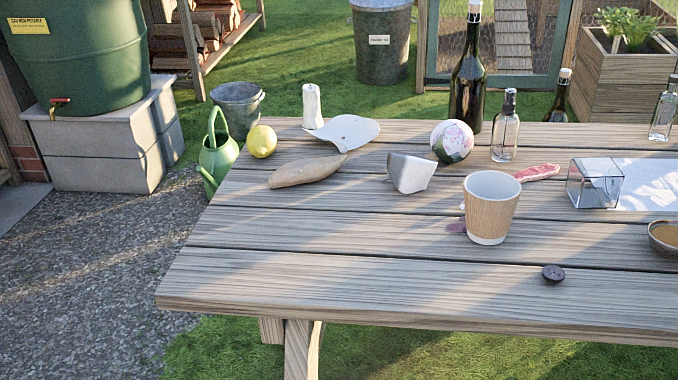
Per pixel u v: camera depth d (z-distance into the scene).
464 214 1.091
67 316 1.938
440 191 1.163
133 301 1.987
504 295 0.894
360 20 3.413
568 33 3.136
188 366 1.727
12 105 2.497
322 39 4.505
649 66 2.649
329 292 0.918
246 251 1.021
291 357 0.973
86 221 2.432
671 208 1.075
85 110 2.342
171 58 3.541
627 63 2.656
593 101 2.788
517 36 3.641
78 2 2.101
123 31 2.273
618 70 2.681
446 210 1.103
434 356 1.718
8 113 2.525
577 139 1.328
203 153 2.421
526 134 1.361
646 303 0.866
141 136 2.489
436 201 1.132
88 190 2.634
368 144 1.356
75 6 2.101
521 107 3.232
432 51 3.303
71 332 1.872
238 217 1.115
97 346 1.814
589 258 0.962
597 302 0.872
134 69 2.390
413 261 0.976
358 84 3.646
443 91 3.484
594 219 1.057
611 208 1.083
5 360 1.781
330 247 1.020
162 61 3.548
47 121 2.445
